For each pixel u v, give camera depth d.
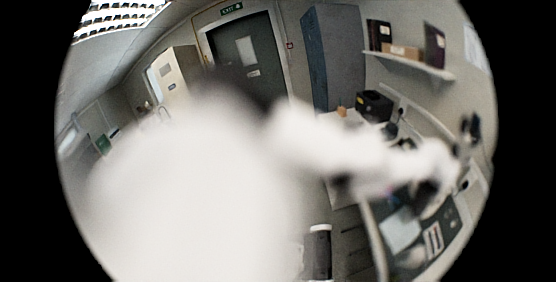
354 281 0.316
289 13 1.293
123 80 1.446
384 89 0.814
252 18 1.445
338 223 0.956
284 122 0.166
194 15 1.140
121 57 0.770
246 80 0.160
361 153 0.179
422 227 0.169
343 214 1.015
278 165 0.076
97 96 0.753
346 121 0.882
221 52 1.726
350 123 0.852
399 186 0.382
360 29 0.777
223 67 0.162
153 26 0.818
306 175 1.552
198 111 0.073
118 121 1.479
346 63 0.985
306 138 0.168
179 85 1.286
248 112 0.143
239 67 0.172
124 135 1.648
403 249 0.158
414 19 0.234
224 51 1.721
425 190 0.152
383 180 0.131
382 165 0.146
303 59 1.687
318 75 1.274
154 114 2.022
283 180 0.066
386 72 0.722
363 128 0.205
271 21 1.352
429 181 0.147
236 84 0.150
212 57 1.597
